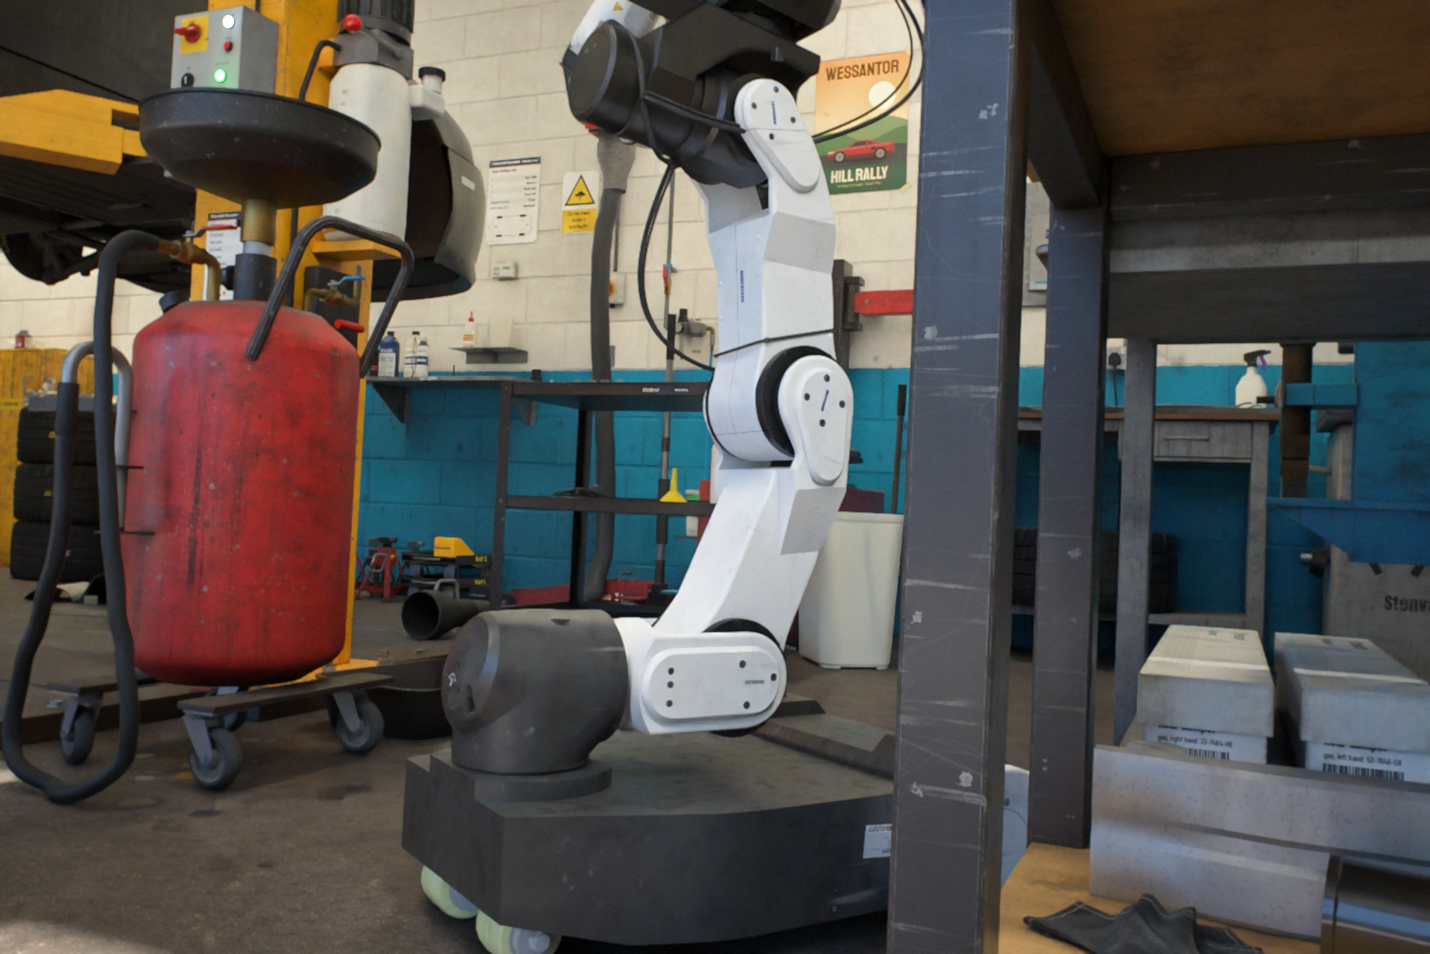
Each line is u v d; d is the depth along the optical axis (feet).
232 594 6.279
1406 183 3.111
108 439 5.742
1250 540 12.522
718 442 5.014
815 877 4.123
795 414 4.645
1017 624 15.364
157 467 6.304
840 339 15.905
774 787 4.337
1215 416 12.628
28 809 5.588
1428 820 2.553
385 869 4.928
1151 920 2.526
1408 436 6.997
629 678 4.306
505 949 3.859
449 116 13.756
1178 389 14.730
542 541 18.282
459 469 18.965
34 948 3.924
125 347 22.095
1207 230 3.849
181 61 8.434
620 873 3.837
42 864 4.792
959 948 1.922
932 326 1.991
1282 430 7.356
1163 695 4.125
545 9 18.752
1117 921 2.627
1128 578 6.682
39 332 23.052
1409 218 3.621
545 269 18.508
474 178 14.221
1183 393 14.704
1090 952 2.512
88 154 8.398
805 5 4.683
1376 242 3.654
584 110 4.433
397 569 19.350
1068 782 3.342
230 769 6.034
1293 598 14.102
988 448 1.944
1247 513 14.058
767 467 5.251
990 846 1.943
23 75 8.957
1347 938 2.338
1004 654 2.015
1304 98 2.905
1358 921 2.332
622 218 18.007
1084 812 3.324
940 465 1.974
